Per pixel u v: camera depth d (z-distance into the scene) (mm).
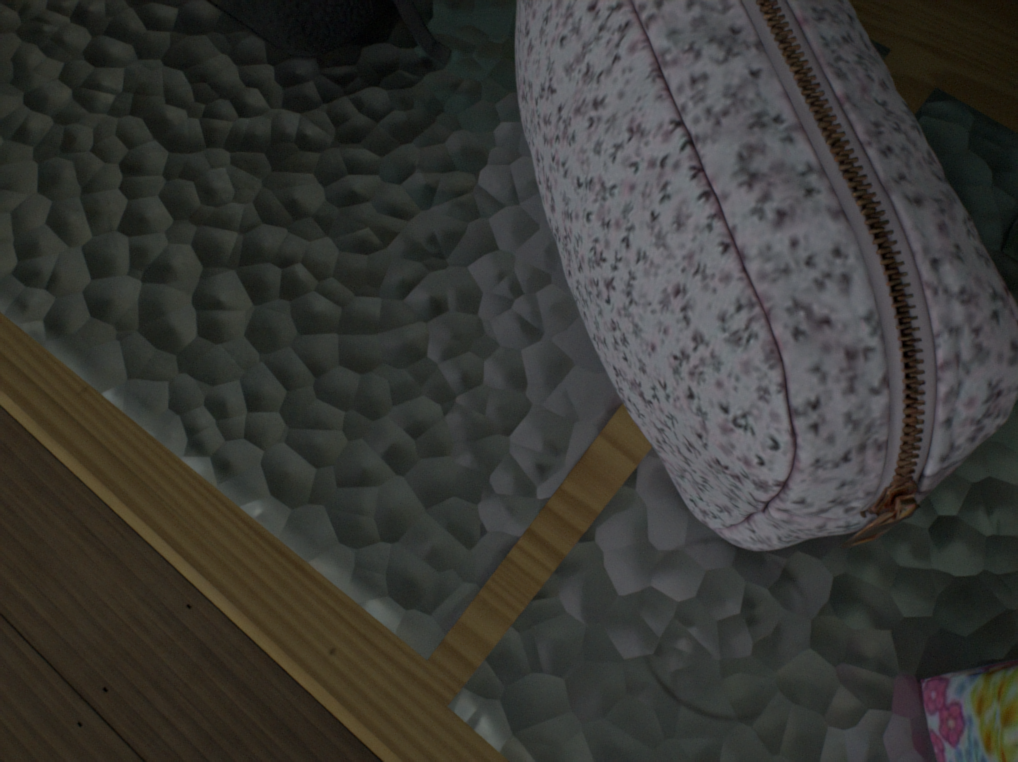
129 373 325
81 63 384
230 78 382
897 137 217
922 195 210
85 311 335
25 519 1187
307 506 306
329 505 307
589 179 260
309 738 1085
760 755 277
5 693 1098
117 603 1145
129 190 358
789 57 225
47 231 349
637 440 319
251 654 1123
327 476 311
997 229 359
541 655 288
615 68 248
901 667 289
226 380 325
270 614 291
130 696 1100
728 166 217
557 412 322
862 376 201
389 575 297
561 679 285
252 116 374
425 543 302
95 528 1184
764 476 219
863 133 214
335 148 368
